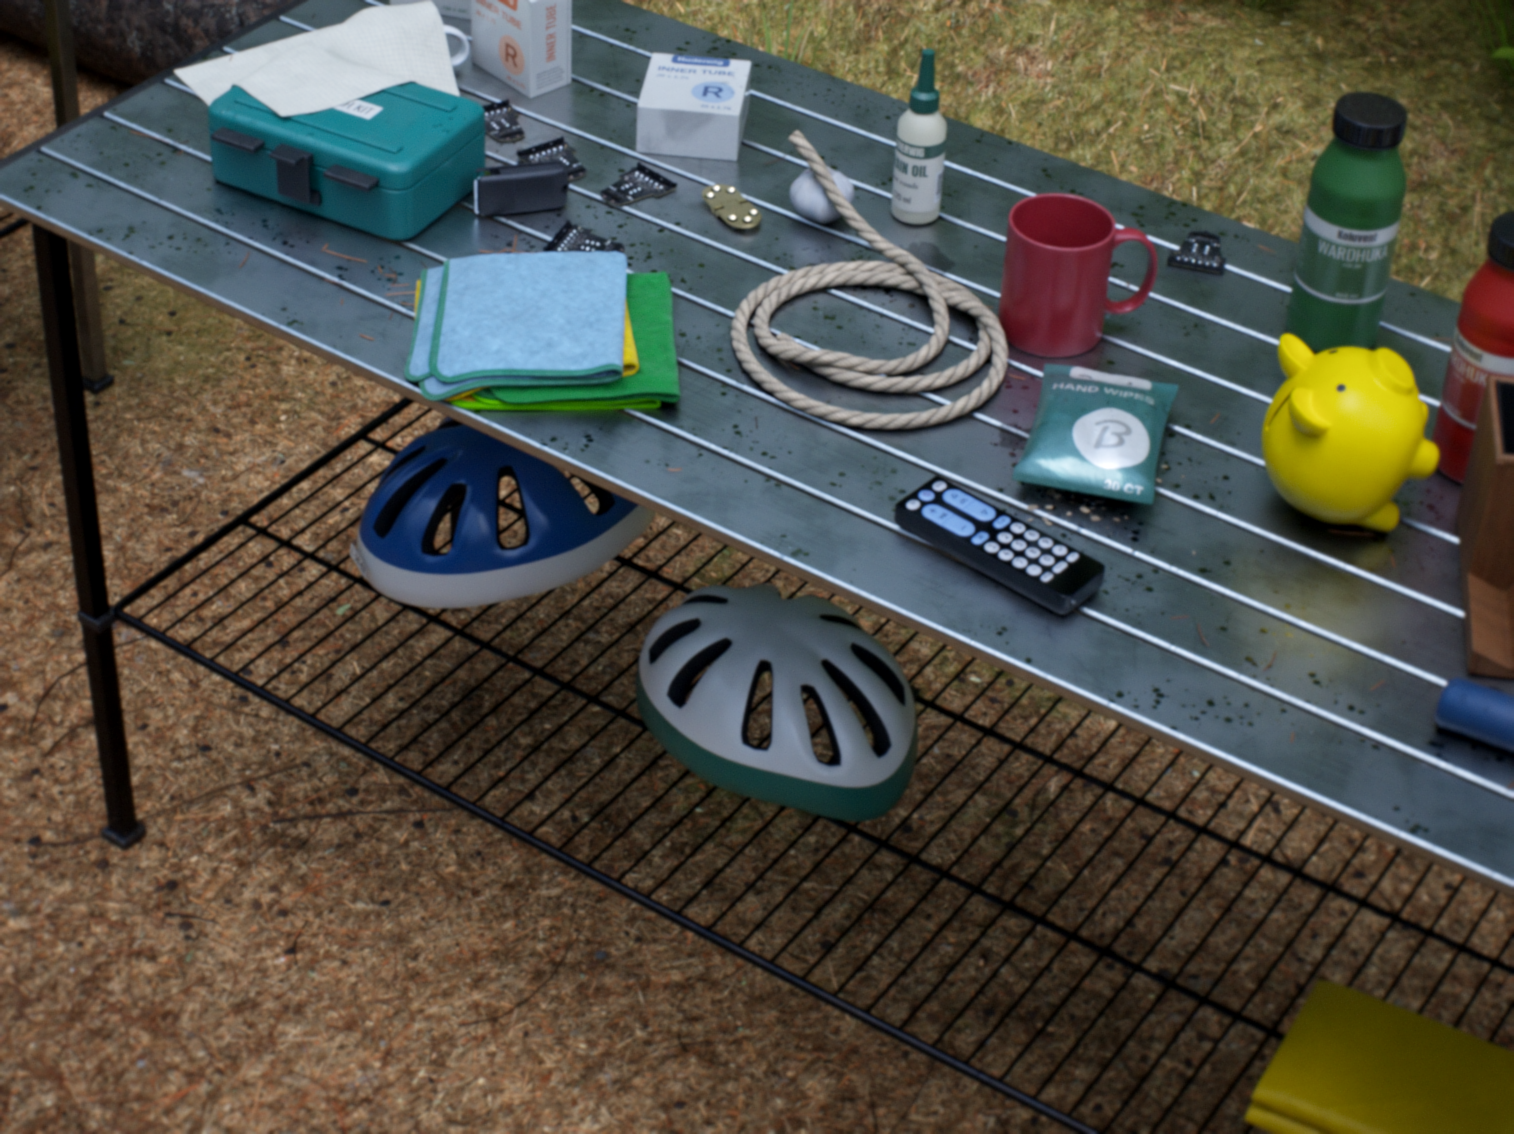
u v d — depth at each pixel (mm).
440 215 2238
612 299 2077
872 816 2277
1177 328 2131
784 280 2155
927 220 2245
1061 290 2059
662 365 2036
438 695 2855
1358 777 1708
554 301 2074
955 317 2136
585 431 1999
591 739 2369
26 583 2983
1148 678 1785
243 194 2260
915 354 2072
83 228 2210
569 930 2578
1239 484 1964
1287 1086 1995
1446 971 2153
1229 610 1845
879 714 2279
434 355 2037
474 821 2700
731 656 2283
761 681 2887
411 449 2536
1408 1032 2042
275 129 2213
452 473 2482
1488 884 1640
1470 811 1683
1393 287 2188
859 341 2105
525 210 2244
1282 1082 1998
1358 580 1875
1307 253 2074
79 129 2342
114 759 2591
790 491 1945
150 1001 2483
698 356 2083
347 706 2836
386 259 2184
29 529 3062
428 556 2475
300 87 2268
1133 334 2123
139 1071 2413
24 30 3908
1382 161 2020
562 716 2833
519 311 2061
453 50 2476
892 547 1895
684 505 1929
